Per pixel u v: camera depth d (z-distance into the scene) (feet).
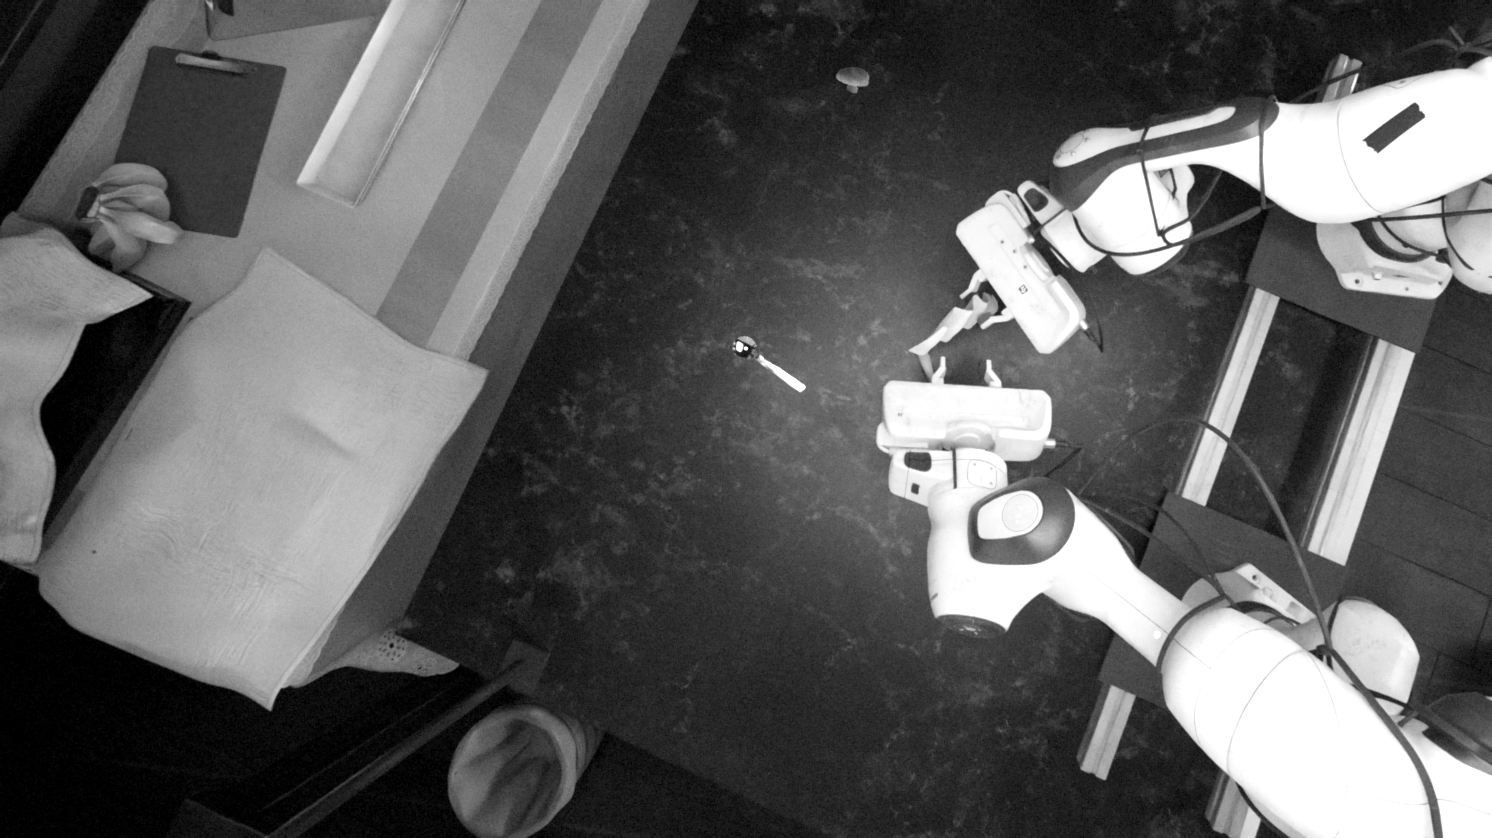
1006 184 4.511
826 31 4.640
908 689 4.141
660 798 6.488
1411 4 4.654
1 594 5.785
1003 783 4.077
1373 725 1.862
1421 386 6.929
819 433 4.324
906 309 4.416
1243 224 4.476
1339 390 4.347
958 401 3.183
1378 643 2.848
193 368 4.359
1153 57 4.613
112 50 5.831
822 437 4.321
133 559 4.269
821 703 4.133
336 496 4.395
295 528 4.338
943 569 2.688
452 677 6.339
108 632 4.205
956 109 4.572
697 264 4.453
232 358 4.372
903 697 4.136
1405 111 2.192
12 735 6.560
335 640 4.629
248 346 4.394
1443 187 2.224
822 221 4.485
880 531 4.252
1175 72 4.600
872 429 4.326
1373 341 4.297
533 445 4.319
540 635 4.183
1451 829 1.821
